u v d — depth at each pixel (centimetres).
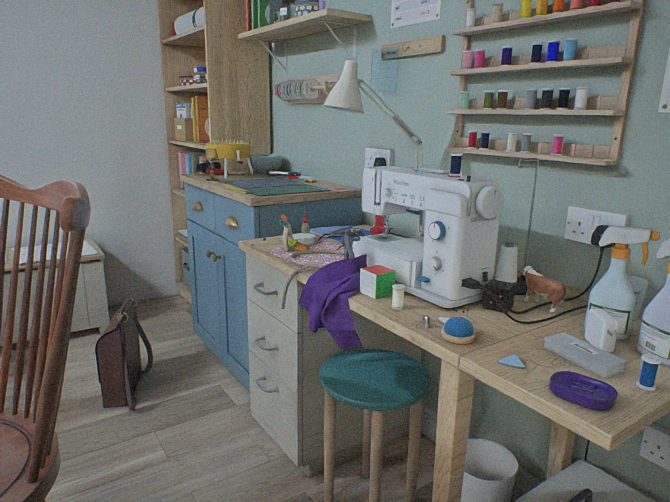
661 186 111.9
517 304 117.6
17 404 119.7
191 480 163.8
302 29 205.1
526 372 86.3
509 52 134.1
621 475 128.5
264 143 258.6
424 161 172.1
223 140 246.0
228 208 194.7
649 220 114.9
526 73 135.7
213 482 163.1
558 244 134.6
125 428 190.0
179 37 263.7
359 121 199.1
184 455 175.7
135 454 175.7
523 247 143.8
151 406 204.5
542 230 138.0
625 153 117.3
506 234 148.1
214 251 214.2
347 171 210.4
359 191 198.4
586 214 124.5
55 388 95.1
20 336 118.1
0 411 120.3
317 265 138.8
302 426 158.4
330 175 221.5
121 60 281.7
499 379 84.7
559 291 110.6
